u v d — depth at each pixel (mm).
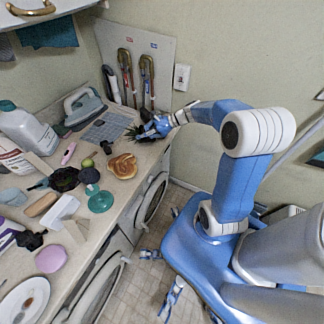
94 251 605
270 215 1361
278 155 980
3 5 440
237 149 317
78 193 726
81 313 713
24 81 807
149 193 1010
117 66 978
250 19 627
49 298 513
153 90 962
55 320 598
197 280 531
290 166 1005
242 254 551
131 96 1100
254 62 703
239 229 493
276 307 286
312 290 1324
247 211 434
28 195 720
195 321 1192
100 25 857
